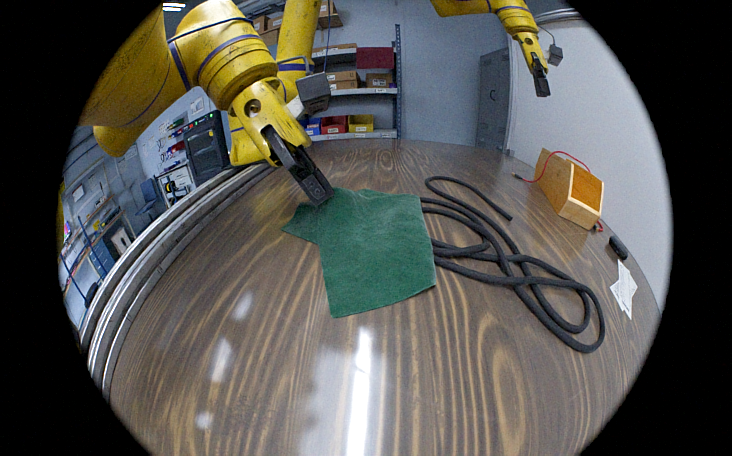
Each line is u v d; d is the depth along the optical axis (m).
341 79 1.144
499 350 0.113
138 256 0.183
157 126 1.475
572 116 0.323
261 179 0.474
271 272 0.197
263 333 0.137
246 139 0.443
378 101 1.594
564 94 0.312
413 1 0.808
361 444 0.069
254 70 0.130
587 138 0.283
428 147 0.762
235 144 0.453
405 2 0.832
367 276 0.189
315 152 0.705
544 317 0.118
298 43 0.377
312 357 0.124
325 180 0.238
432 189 0.357
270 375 0.107
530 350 0.103
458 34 1.003
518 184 0.433
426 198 0.317
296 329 0.144
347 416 0.087
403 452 0.062
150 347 0.087
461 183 0.393
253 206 0.336
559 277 0.160
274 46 0.911
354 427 0.080
